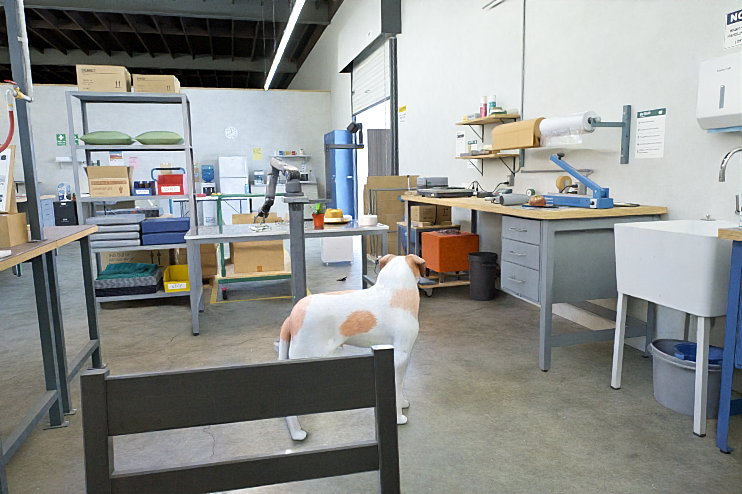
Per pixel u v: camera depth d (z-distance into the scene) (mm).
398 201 6533
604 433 2219
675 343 2602
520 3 4290
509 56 4502
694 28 2724
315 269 6143
